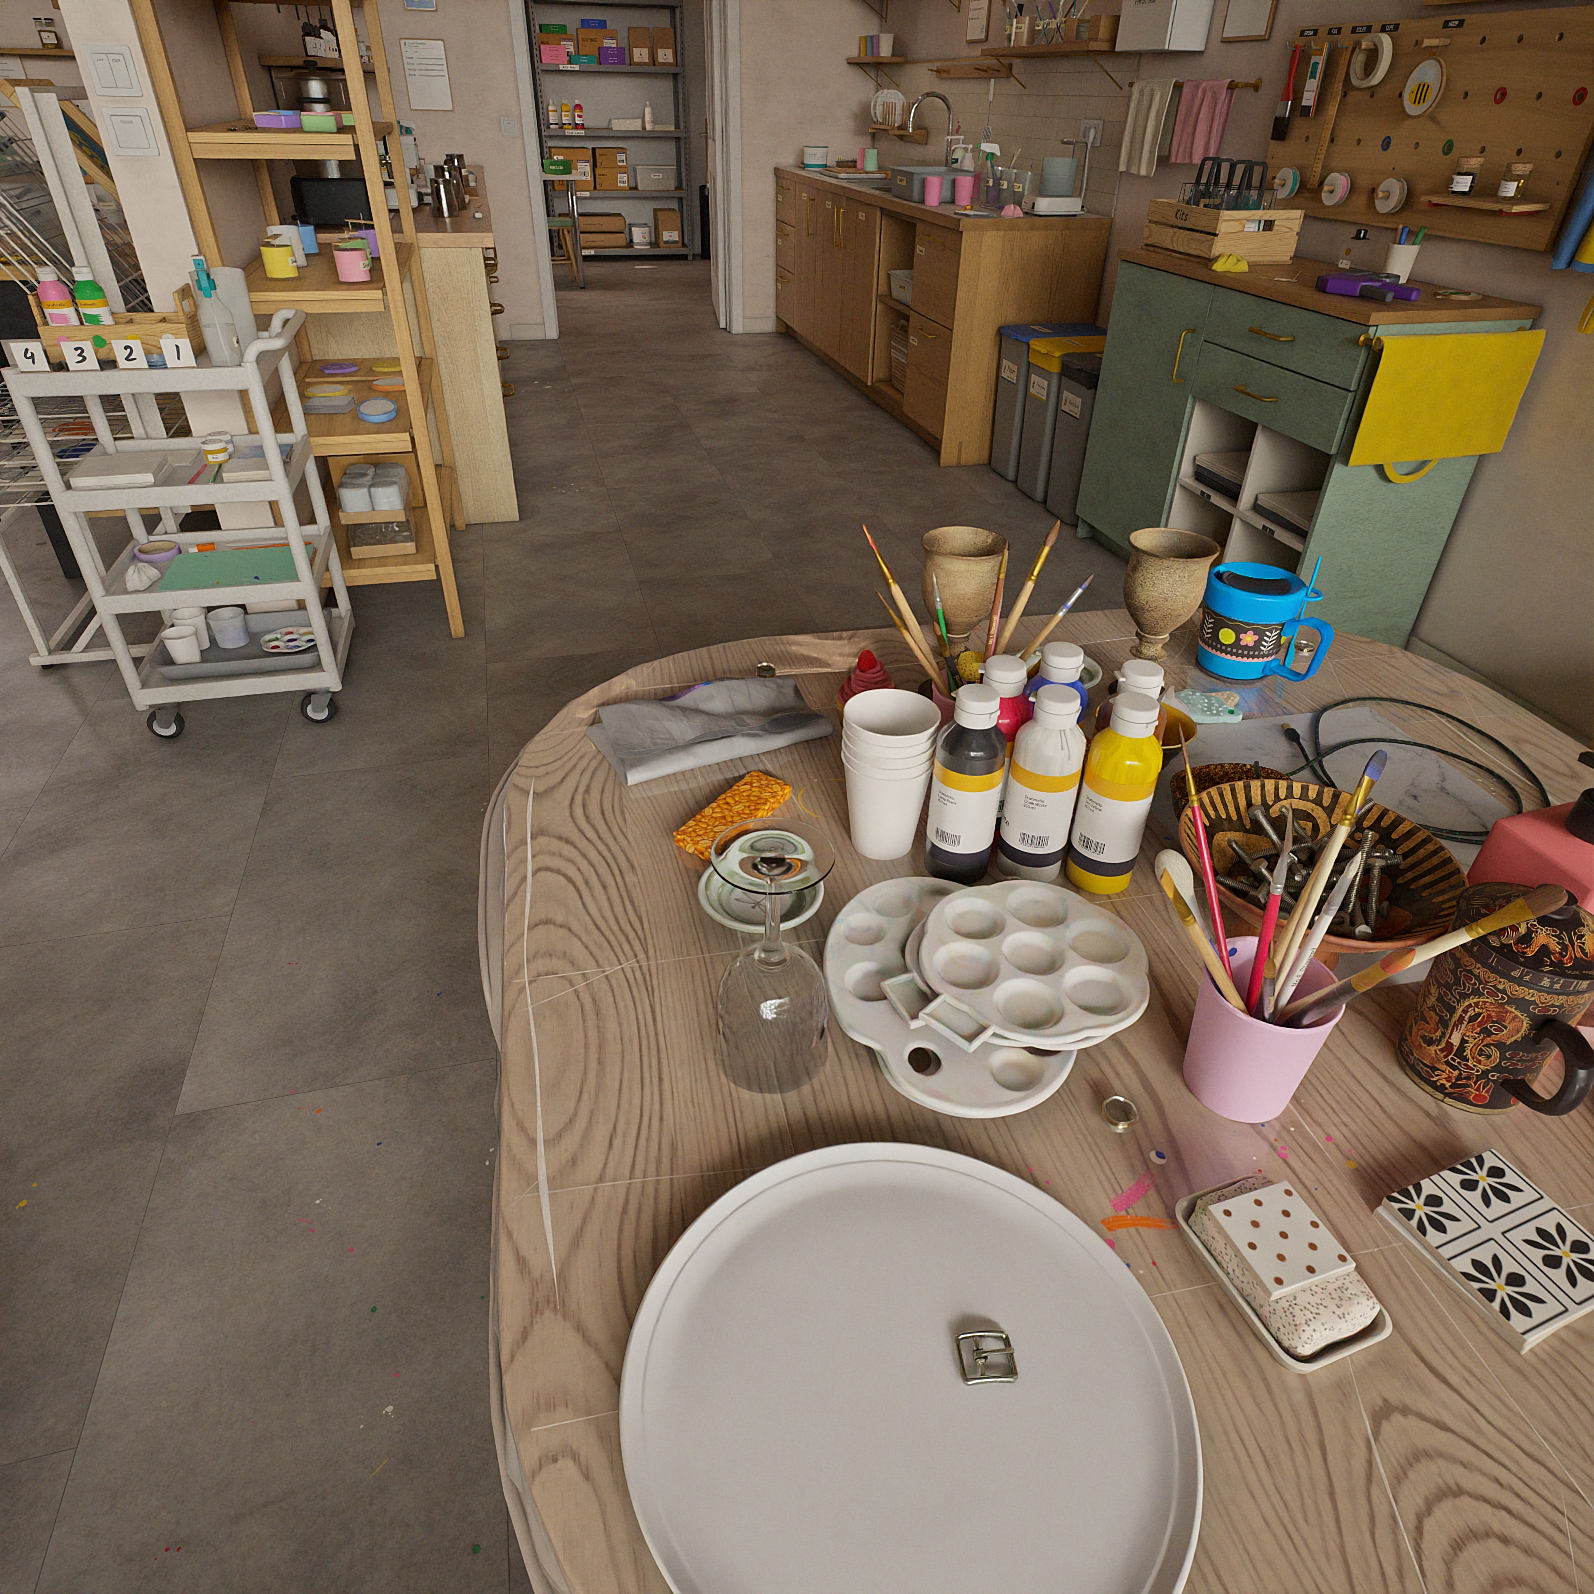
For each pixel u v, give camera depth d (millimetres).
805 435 4617
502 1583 1063
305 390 2817
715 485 4012
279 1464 1150
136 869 2006
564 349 6023
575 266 7827
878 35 5551
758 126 5927
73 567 3141
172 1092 1567
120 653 2240
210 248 2243
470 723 2486
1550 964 581
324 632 2330
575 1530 455
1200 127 3232
